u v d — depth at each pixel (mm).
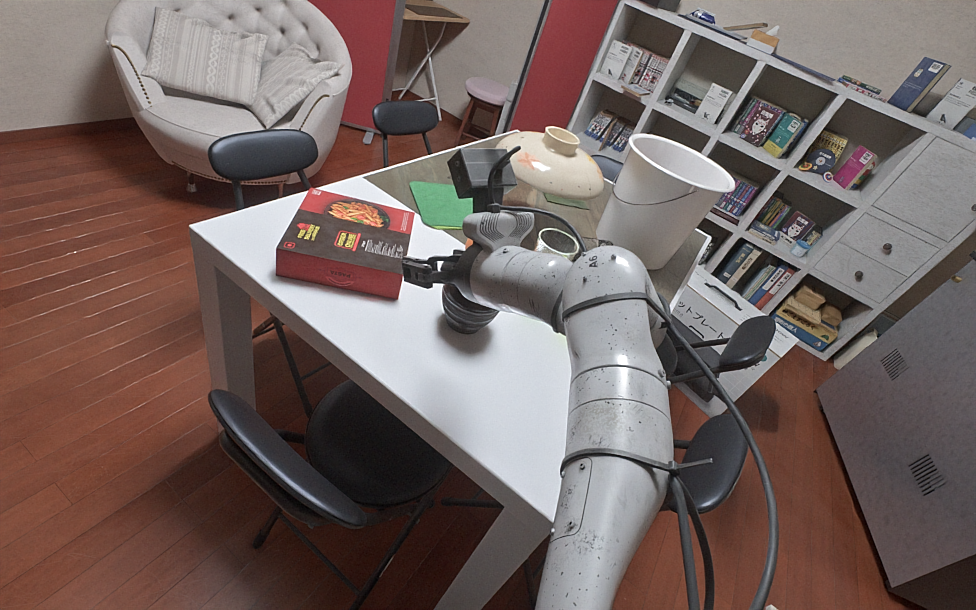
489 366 783
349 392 955
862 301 2294
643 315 335
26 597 906
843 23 2139
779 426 1980
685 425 1814
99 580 957
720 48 2416
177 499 1108
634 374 305
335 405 924
